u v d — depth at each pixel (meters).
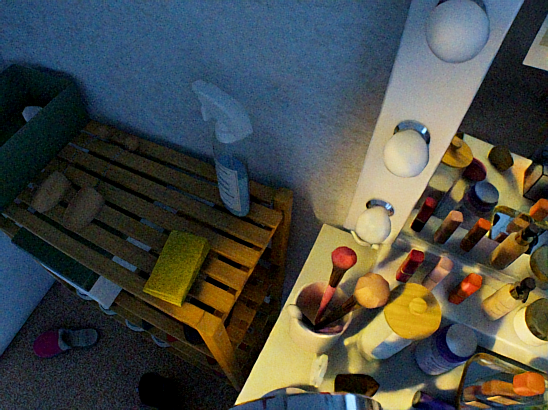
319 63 0.437
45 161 0.680
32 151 0.641
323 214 0.686
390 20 0.352
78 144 0.722
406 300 0.414
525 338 0.465
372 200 0.499
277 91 0.505
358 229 0.486
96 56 0.622
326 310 0.559
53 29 0.614
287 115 0.533
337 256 0.428
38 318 1.305
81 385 1.173
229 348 0.637
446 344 0.440
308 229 0.752
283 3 0.393
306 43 0.423
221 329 0.527
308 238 0.781
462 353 0.424
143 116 0.708
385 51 0.383
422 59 0.315
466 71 0.302
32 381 1.171
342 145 0.528
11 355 1.220
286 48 0.441
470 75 0.303
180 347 0.935
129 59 0.590
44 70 0.742
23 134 0.607
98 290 0.694
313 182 0.627
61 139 0.698
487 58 0.283
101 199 0.626
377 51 0.388
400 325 0.398
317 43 0.416
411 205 0.474
